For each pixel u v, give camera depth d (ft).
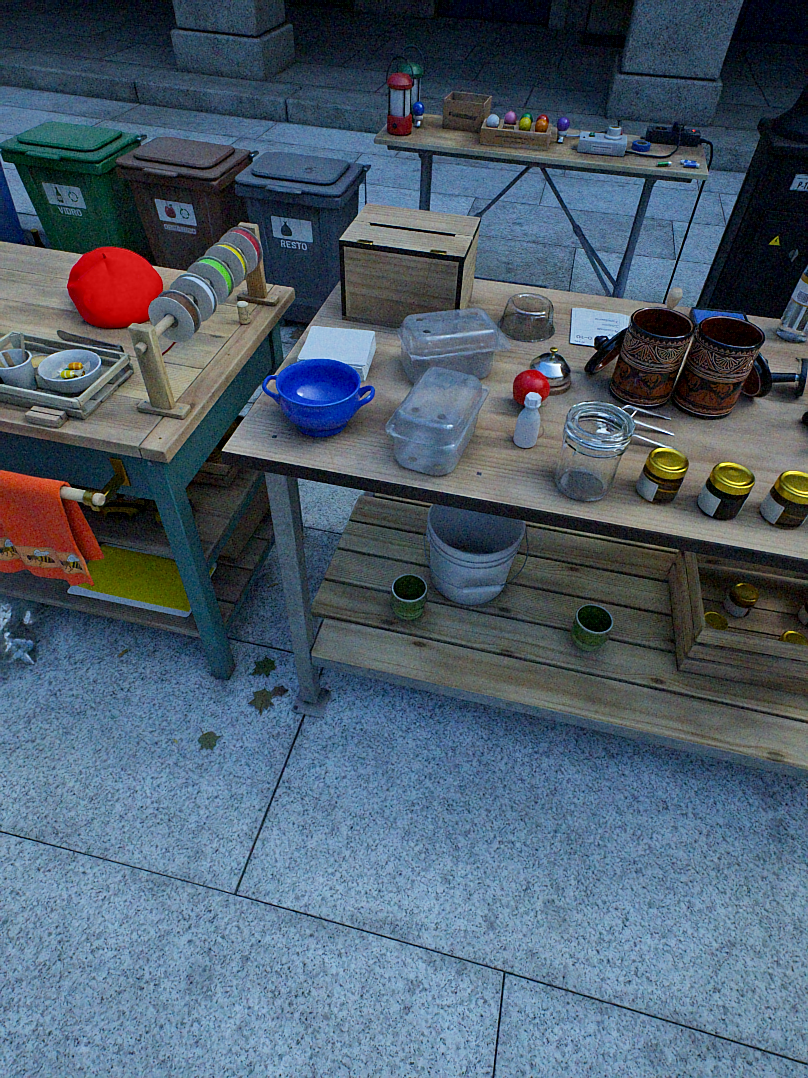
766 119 7.536
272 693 5.575
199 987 4.167
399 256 4.038
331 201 8.190
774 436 3.693
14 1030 4.005
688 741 4.558
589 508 3.235
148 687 5.593
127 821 4.837
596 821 4.952
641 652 4.994
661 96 14.684
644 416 3.785
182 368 4.251
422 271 4.070
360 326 4.381
